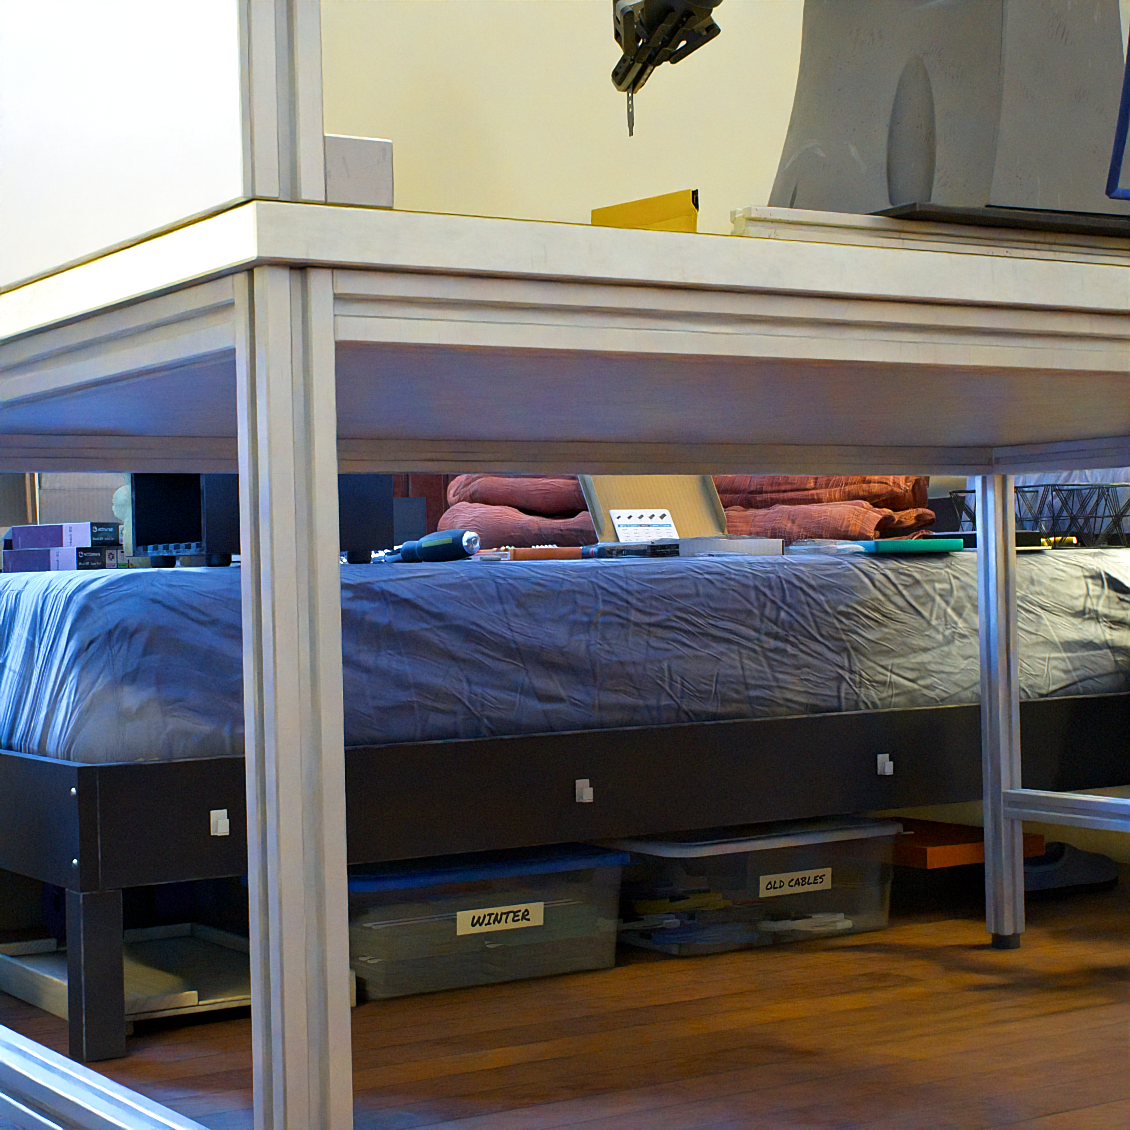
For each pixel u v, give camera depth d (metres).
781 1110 2.171
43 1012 2.757
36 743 2.677
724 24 2.862
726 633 2.988
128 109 1.203
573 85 2.735
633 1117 2.157
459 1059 2.433
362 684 2.691
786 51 2.916
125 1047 2.486
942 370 1.369
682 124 2.824
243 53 1.082
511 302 1.174
